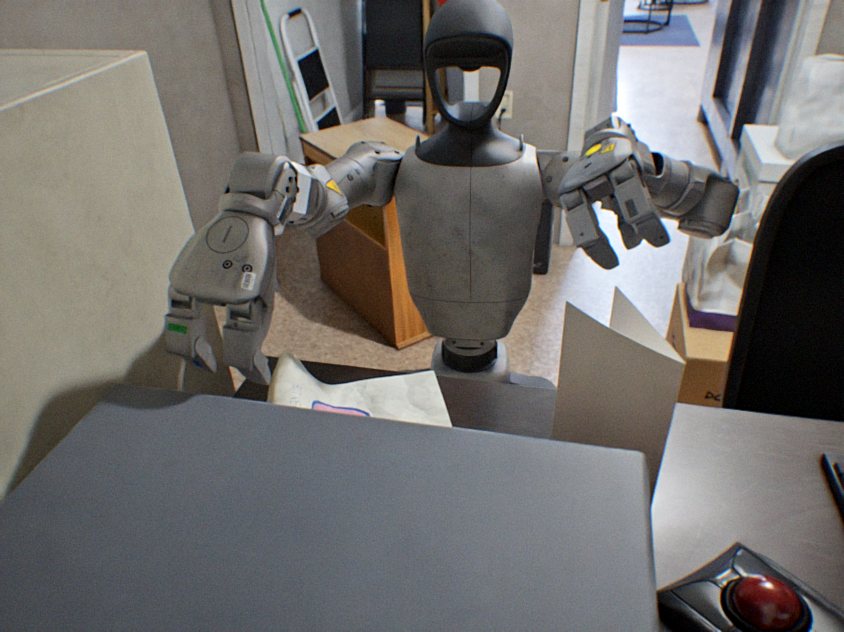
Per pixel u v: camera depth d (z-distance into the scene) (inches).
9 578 15.33
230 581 15.03
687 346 74.00
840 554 22.59
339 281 106.51
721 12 156.40
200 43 109.10
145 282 25.71
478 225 35.37
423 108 175.10
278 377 28.53
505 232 35.55
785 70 98.54
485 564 15.13
